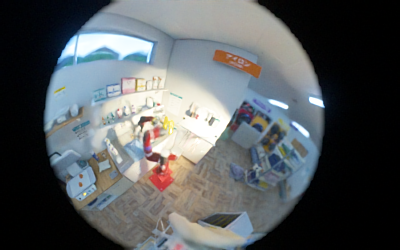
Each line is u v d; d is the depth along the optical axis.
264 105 2.596
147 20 0.336
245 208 0.792
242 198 1.076
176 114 1.554
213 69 0.895
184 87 1.239
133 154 0.870
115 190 0.576
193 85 1.148
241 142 2.539
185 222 0.226
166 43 0.856
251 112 3.132
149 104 1.233
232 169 1.846
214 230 0.216
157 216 0.669
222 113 1.086
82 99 0.341
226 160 2.209
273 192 0.888
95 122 0.583
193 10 0.207
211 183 1.494
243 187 1.372
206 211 0.884
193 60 0.967
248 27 0.181
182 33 0.669
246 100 3.153
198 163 1.949
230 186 1.430
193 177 1.576
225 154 2.434
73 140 0.291
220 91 0.979
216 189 1.359
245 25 0.179
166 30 0.610
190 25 0.452
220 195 1.220
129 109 1.032
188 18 0.330
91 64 0.269
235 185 1.450
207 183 1.486
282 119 2.080
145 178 1.262
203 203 1.049
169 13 0.261
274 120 2.431
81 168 0.308
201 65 0.949
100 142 0.715
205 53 0.834
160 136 0.676
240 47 0.545
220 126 1.179
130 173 0.819
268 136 2.857
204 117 1.271
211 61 0.854
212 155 2.291
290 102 0.688
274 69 0.447
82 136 0.423
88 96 0.400
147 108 1.279
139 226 0.370
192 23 0.408
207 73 0.963
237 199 1.077
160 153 0.705
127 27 0.290
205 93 1.105
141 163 0.996
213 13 0.195
